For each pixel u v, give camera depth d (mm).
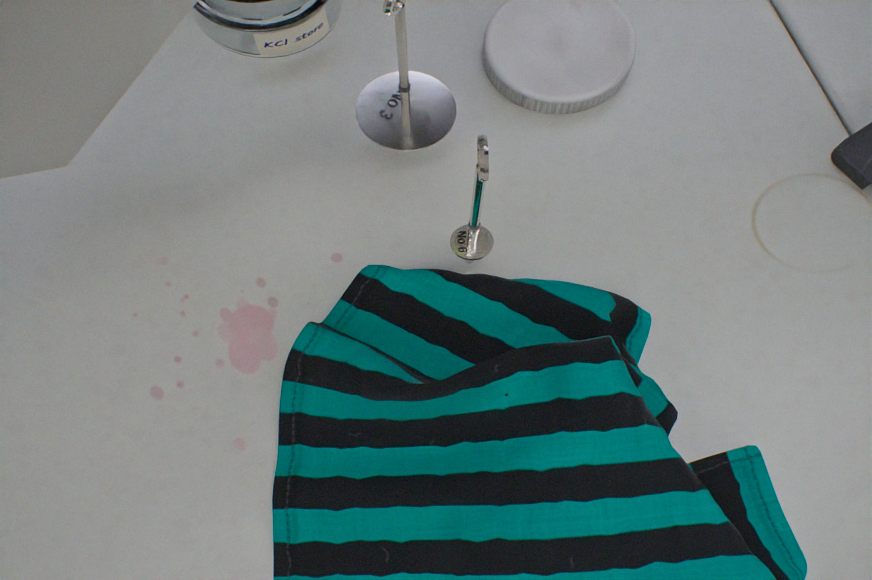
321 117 454
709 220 445
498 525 396
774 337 434
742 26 466
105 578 409
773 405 427
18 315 433
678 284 438
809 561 413
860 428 425
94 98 285
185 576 410
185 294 436
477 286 428
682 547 396
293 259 440
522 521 395
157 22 274
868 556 414
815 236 444
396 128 423
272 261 439
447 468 413
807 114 456
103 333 432
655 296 437
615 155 451
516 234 443
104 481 418
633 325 431
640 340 431
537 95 442
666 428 414
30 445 421
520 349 410
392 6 332
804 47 465
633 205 446
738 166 451
